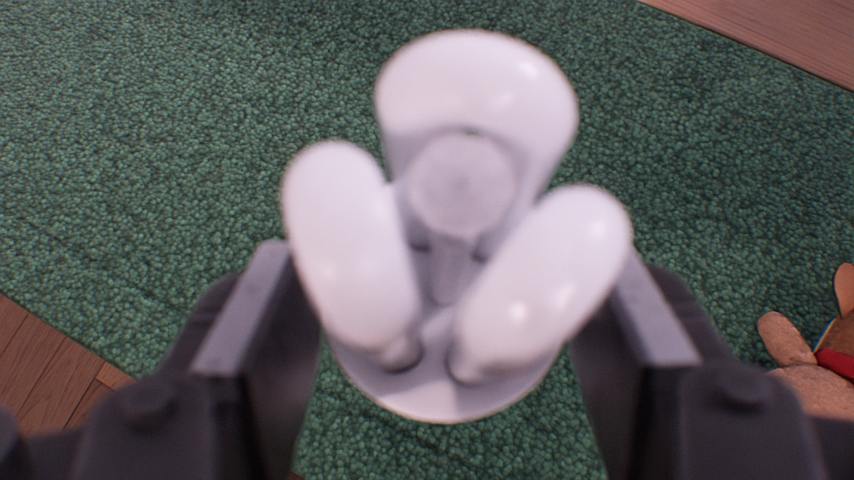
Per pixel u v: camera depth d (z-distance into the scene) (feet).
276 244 0.325
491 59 0.193
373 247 0.182
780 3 1.620
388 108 0.209
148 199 1.444
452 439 1.243
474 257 0.367
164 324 1.337
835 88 1.521
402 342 0.218
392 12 1.621
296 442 0.295
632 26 1.594
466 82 0.192
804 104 1.504
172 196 1.446
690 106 1.505
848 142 1.465
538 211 0.189
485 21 1.605
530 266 0.180
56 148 1.501
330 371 1.296
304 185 0.188
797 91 1.518
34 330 3.281
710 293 1.338
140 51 1.599
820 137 1.470
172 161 1.479
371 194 0.186
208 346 0.242
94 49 1.607
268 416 0.250
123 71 1.578
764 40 1.575
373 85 1.541
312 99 1.531
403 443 1.242
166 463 0.181
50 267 1.389
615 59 1.557
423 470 1.223
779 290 1.336
